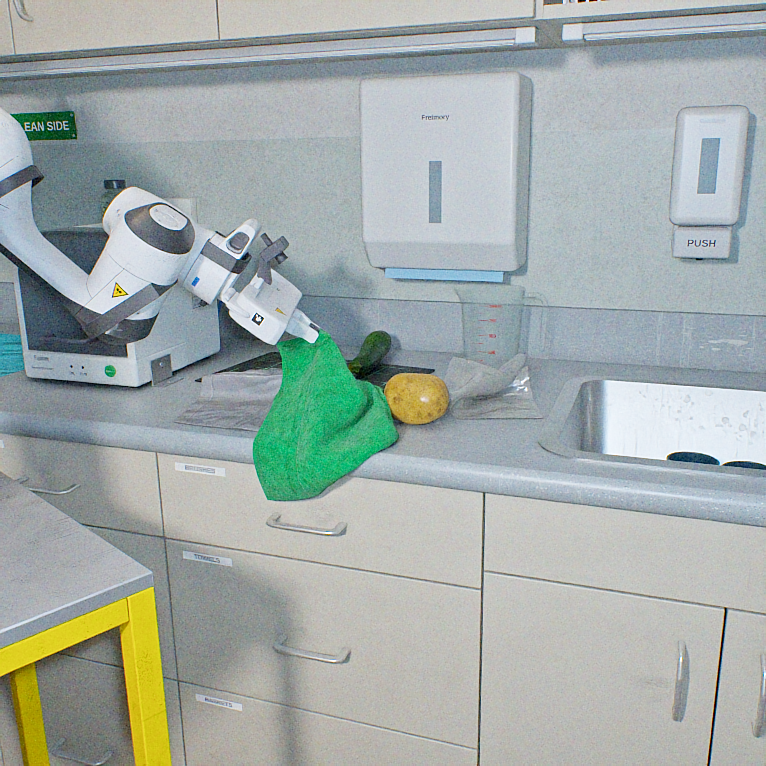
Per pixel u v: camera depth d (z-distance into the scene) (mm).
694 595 977
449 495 1053
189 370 1499
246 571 1200
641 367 1472
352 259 1652
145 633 743
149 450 1178
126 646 749
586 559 1012
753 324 1408
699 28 1112
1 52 1416
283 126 1628
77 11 1345
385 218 1468
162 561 1250
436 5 1150
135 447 1183
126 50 1367
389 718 1180
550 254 1515
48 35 1376
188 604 1255
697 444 1352
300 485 1078
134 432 1176
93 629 706
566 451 1044
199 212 1744
